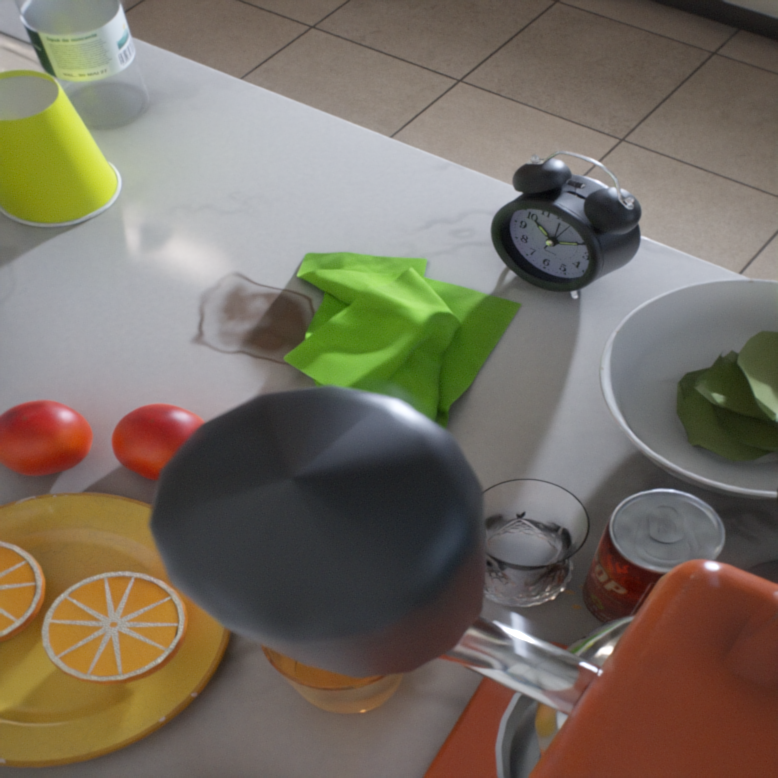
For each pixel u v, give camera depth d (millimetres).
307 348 758
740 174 2056
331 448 95
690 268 818
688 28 2294
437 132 2139
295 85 2226
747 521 700
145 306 811
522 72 2231
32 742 619
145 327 800
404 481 95
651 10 2330
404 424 99
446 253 832
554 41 2282
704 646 283
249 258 834
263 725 635
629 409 722
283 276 823
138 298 815
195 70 956
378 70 2245
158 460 693
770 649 254
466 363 772
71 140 806
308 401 101
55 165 810
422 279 802
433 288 809
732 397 703
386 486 94
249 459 95
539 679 301
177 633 623
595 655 363
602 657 361
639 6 2338
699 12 2305
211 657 642
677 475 671
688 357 753
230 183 879
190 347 788
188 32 2328
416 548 94
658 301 723
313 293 813
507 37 2293
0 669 652
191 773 621
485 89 2206
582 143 2113
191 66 959
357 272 810
